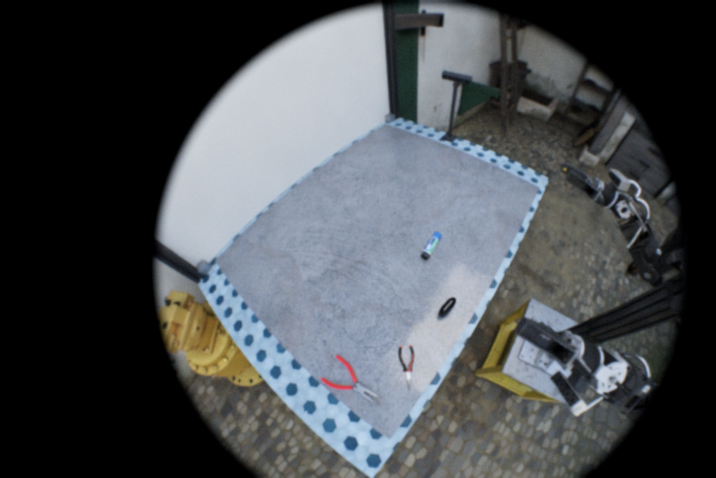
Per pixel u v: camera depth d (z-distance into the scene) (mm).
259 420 1020
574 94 2460
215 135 459
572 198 1956
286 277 618
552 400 786
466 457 990
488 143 2330
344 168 856
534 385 767
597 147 2052
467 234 704
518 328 300
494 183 828
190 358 715
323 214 735
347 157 893
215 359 734
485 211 754
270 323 549
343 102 780
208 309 830
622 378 264
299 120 673
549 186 2018
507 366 806
